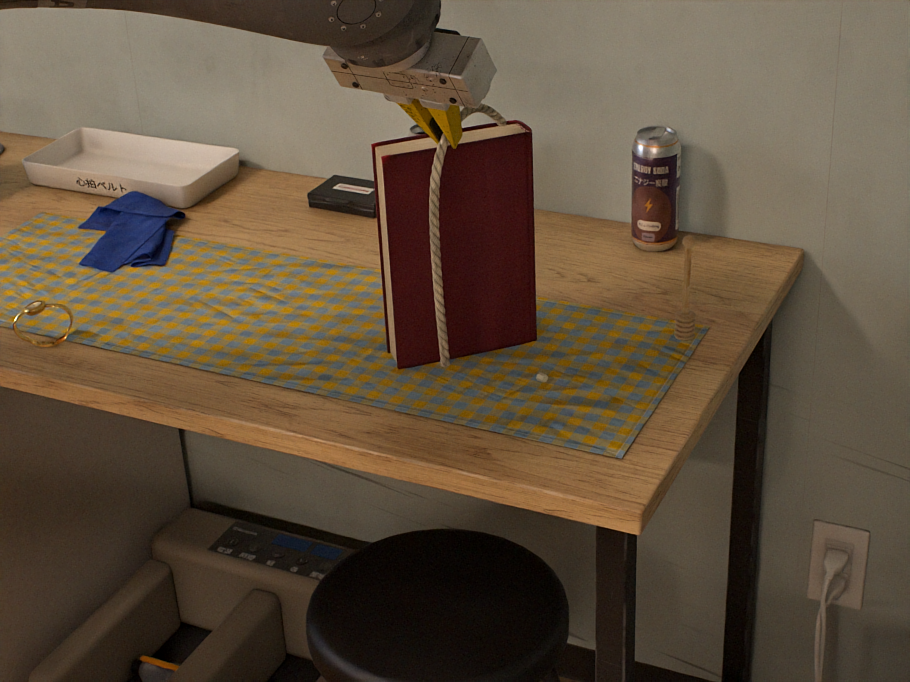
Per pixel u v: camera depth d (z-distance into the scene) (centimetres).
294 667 211.1
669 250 168.7
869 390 172.8
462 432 137.2
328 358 150.1
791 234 168.1
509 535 207.1
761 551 189.9
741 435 176.5
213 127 196.7
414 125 177.5
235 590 210.5
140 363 151.3
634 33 165.1
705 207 171.2
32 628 199.2
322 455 137.9
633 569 135.3
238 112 193.7
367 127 186.2
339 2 105.3
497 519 206.7
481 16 172.3
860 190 162.2
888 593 184.5
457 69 120.0
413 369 147.4
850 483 179.6
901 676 189.4
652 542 196.8
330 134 189.1
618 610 135.7
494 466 132.1
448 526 211.2
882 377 171.3
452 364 147.9
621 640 137.3
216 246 174.7
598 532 132.6
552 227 175.5
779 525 186.9
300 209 183.4
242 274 167.8
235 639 198.8
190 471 229.2
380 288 163.2
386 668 150.0
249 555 209.4
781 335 174.5
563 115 173.6
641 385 142.8
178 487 225.5
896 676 189.7
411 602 159.0
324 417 140.6
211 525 216.2
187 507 228.7
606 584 134.9
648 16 163.5
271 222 180.4
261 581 207.3
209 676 193.4
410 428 138.2
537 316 155.9
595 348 149.5
